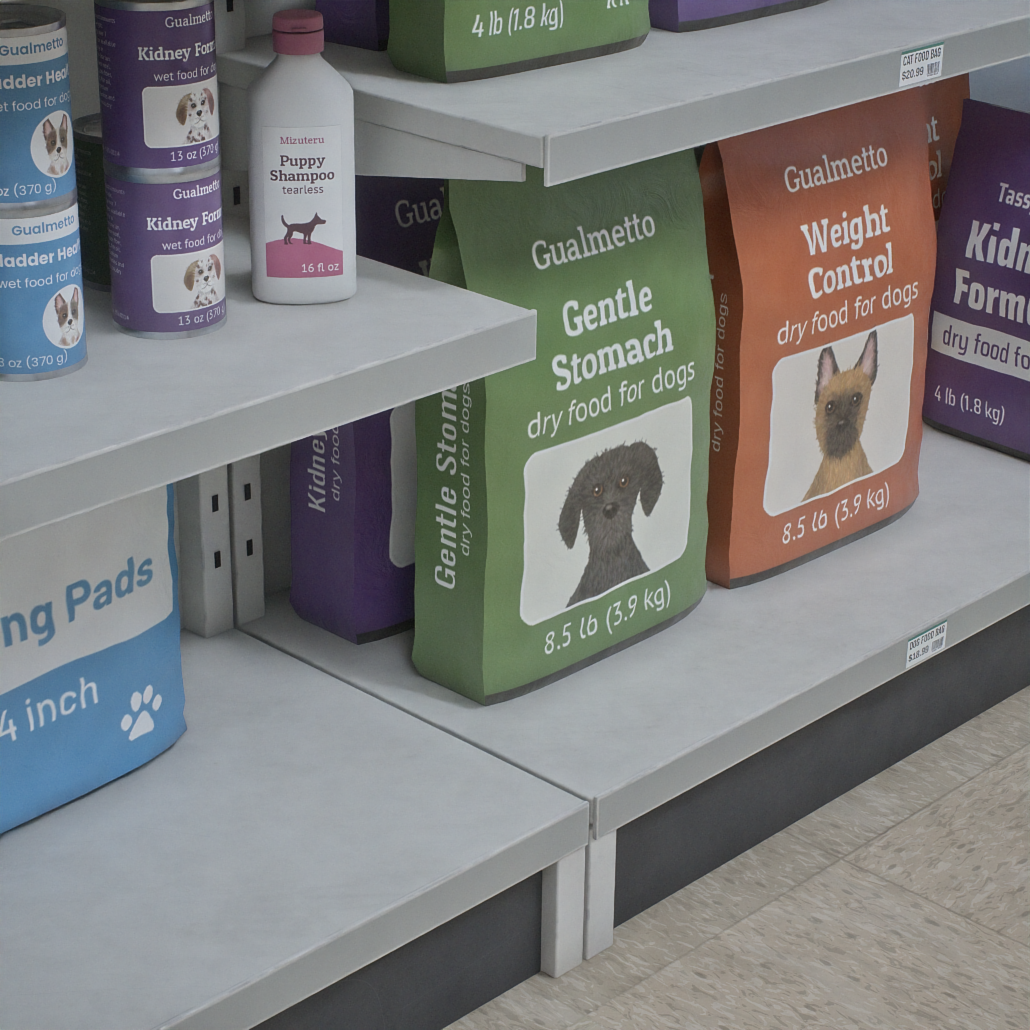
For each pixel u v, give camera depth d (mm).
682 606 1984
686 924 1832
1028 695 2185
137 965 1530
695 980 1764
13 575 1607
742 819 1913
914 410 2161
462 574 1832
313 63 1572
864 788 2026
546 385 1780
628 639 1943
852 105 2030
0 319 1468
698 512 1970
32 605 1630
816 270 1996
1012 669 2170
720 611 2020
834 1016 1724
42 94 1422
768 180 1954
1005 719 2142
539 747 1799
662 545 1942
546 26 1749
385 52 1805
